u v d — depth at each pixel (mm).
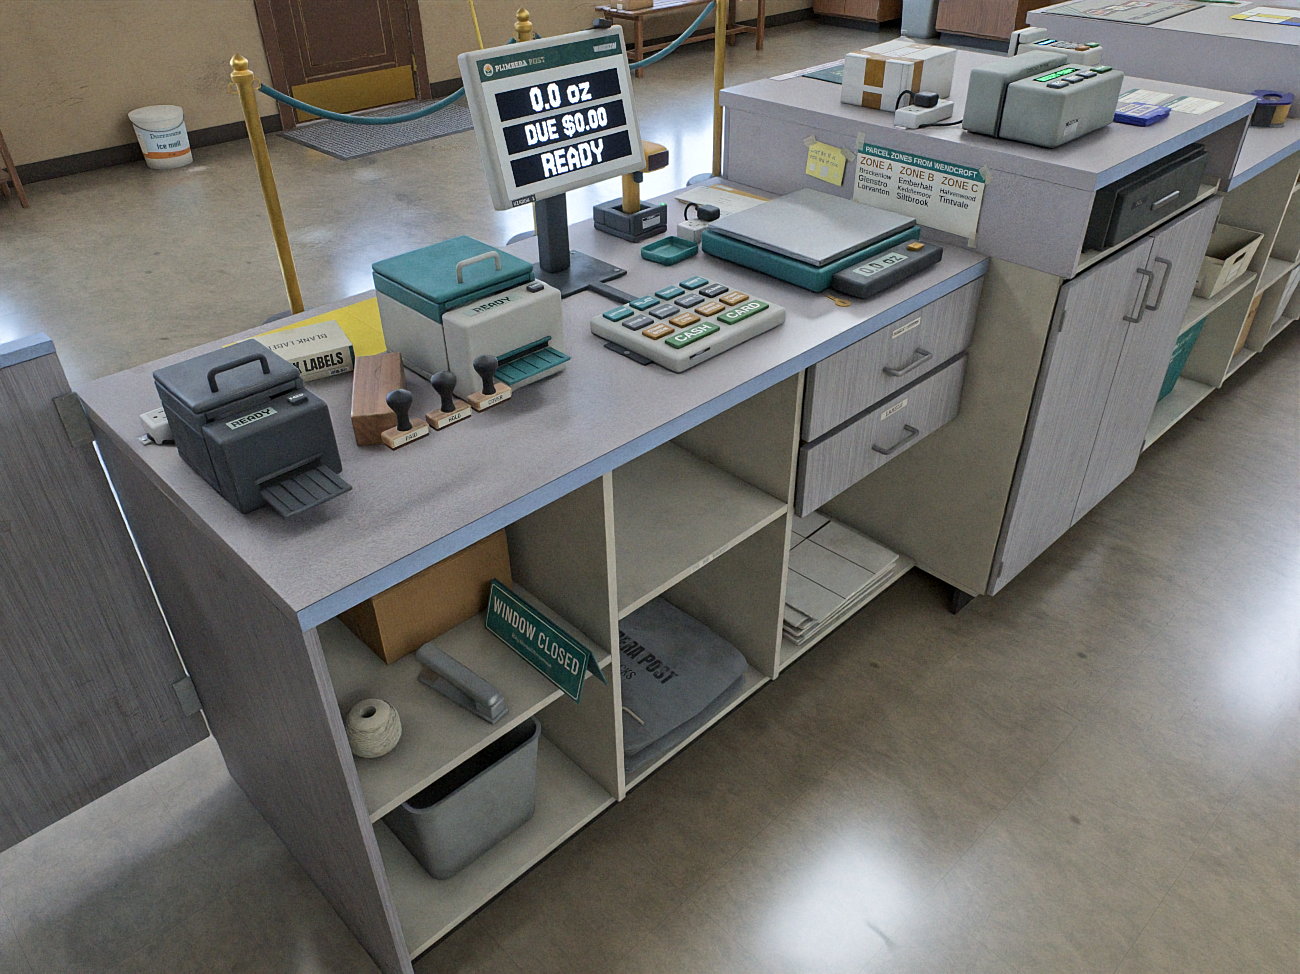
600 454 1370
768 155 2251
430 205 4971
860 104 2136
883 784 2004
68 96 5307
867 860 1860
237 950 1728
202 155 5744
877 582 2346
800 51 7968
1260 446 3032
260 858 1879
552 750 1959
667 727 1920
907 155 1991
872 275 1788
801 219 1947
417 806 1847
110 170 5523
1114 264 1981
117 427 1446
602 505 1458
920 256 1860
